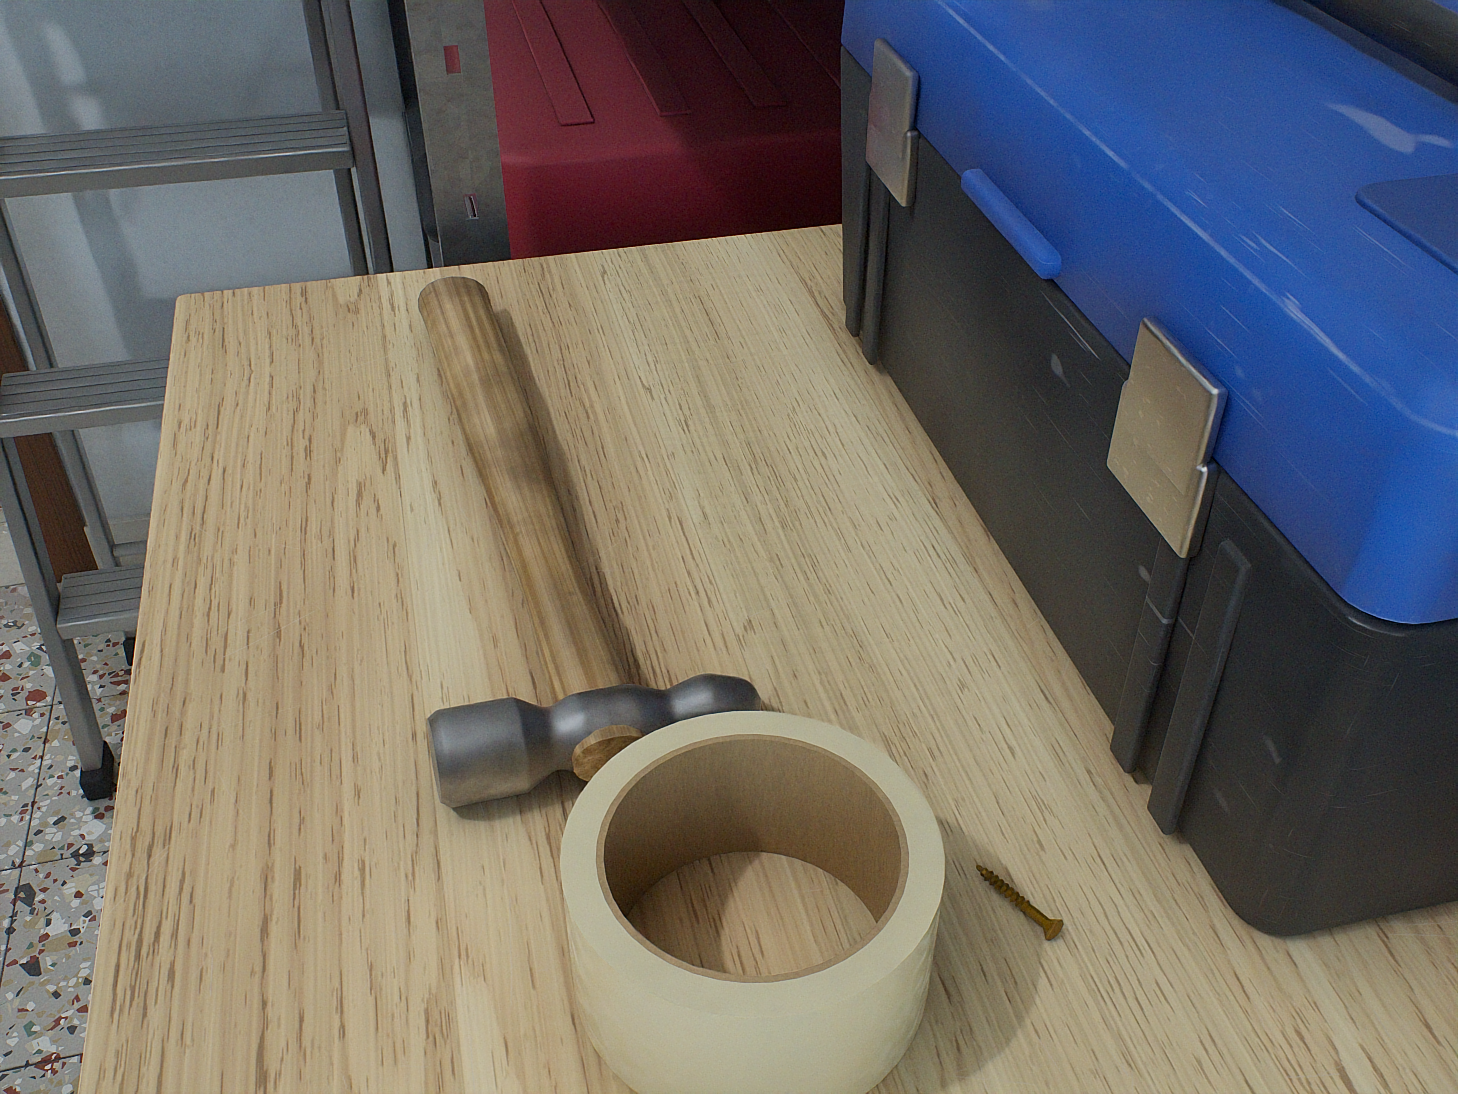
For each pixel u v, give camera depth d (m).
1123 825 0.427
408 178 1.672
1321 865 0.371
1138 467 0.390
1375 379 0.302
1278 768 0.359
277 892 0.407
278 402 0.611
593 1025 0.361
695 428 0.596
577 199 0.960
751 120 0.989
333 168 1.368
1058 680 0.477
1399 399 0.295
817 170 0.991
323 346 0.648
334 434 0.592
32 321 1.499
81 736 1.554
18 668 1.754
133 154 1.335
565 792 0.437
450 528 0.541
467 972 0.386
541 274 0.704
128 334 1.706
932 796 0.436
